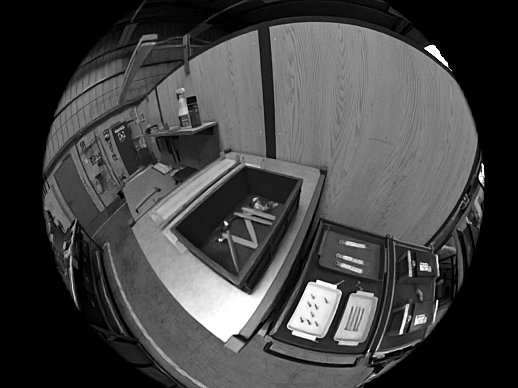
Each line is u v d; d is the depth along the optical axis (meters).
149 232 0.370
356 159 0.513
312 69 0.386
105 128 1.661
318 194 0.493
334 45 0.271
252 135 0.729
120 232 1.567
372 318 0.238
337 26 0.197
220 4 1.265
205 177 0.611
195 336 0.639
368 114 0.380
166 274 0.261
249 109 0.639
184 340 0.563
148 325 0.545
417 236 0.447
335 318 0.320
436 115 0.153
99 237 1.326
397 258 0.436
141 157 1.581
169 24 1.352
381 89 0.286
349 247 0.575
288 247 0.333
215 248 0.327
